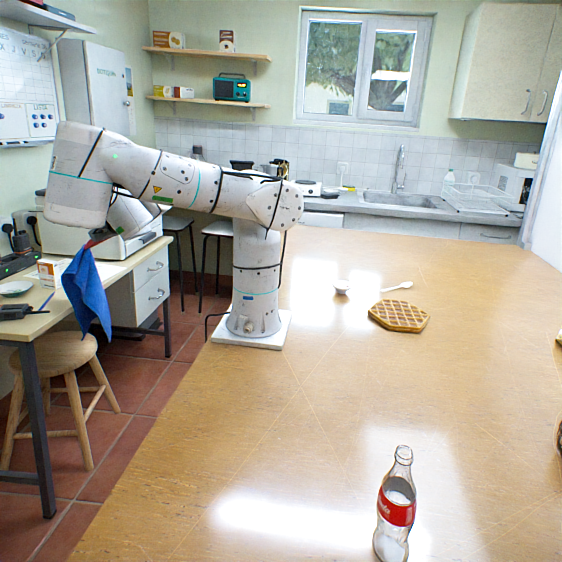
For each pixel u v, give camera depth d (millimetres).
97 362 1714
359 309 1256
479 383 940
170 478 648
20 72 1713
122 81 2222
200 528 576
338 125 2822
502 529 610
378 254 1784
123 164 709
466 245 2013
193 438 726
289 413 801
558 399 909
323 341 1064
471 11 2536
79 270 1296
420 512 623
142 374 2140
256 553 550
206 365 931
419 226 2391
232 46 2613
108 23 2299
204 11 2689
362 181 2913
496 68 2331
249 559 543
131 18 2528
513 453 749
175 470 662
